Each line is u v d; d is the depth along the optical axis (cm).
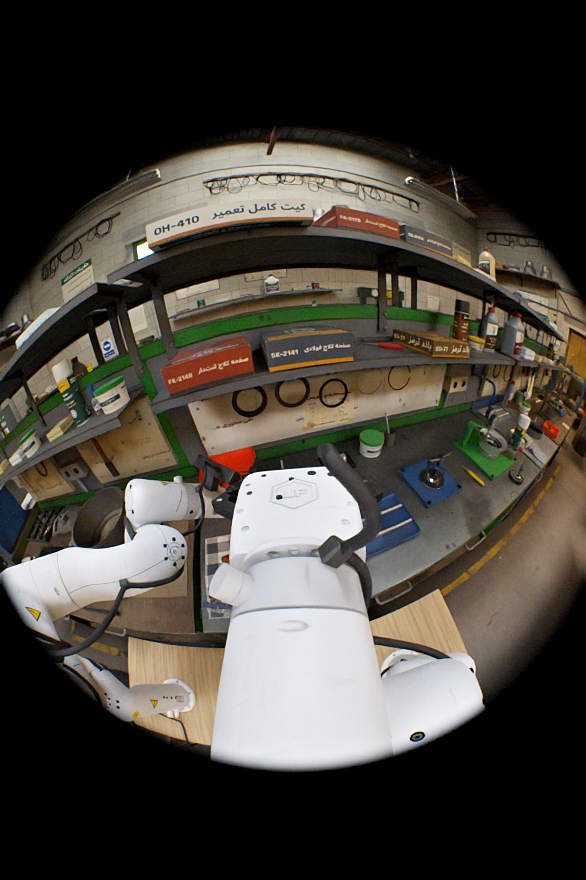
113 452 64.7
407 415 96.8
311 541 10.6
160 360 55.8
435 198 83.8
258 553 10.8
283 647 5.4
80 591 12.3
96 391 37.9
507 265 147.3
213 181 102.1
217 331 56.0
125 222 100.7
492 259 39.9
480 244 183.8
